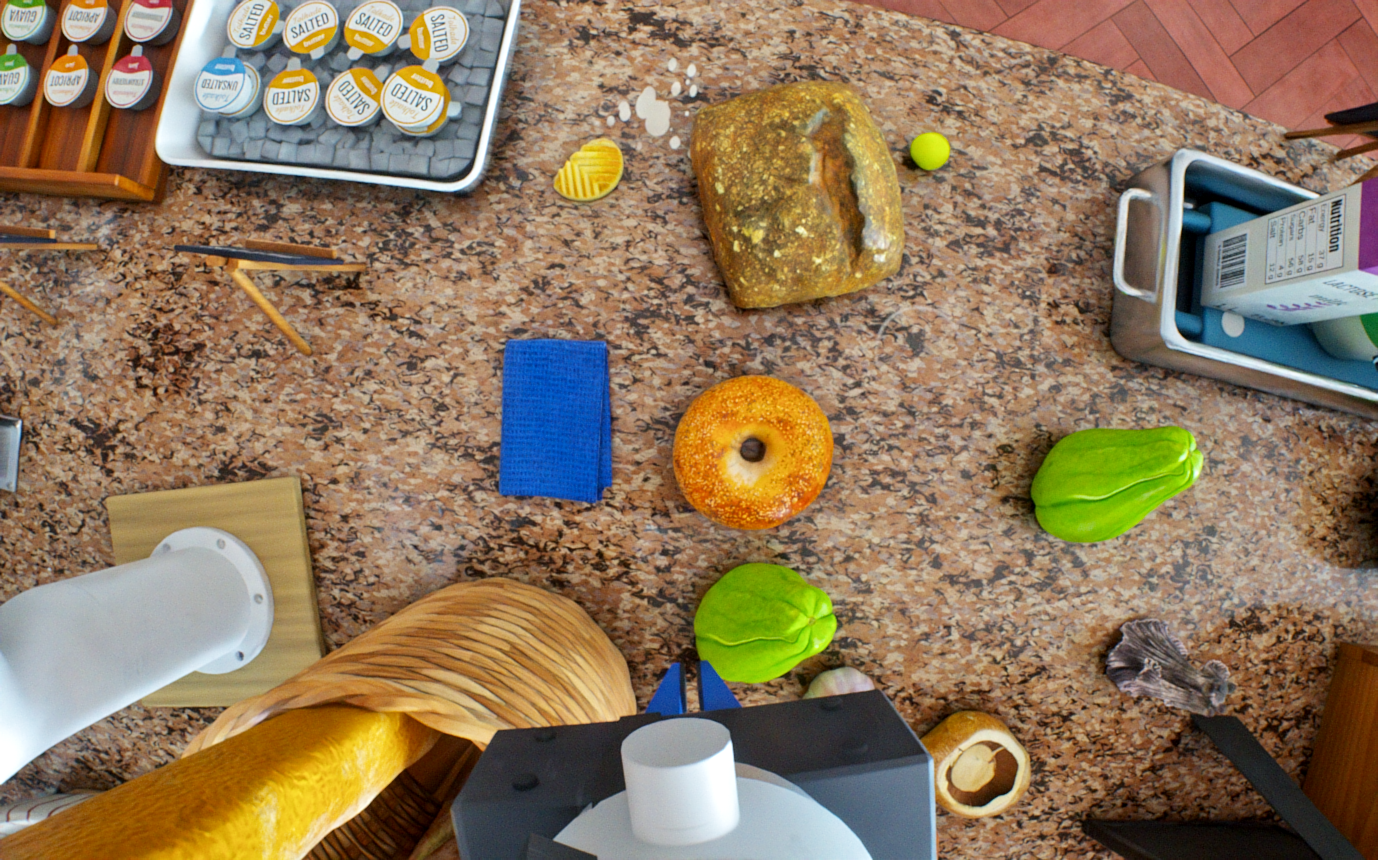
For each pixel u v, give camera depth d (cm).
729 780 11.0
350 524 54.3
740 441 51.1
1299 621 53.5
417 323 54.1
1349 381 49.9
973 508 53.8
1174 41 143.8
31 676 31.2
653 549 54.1
